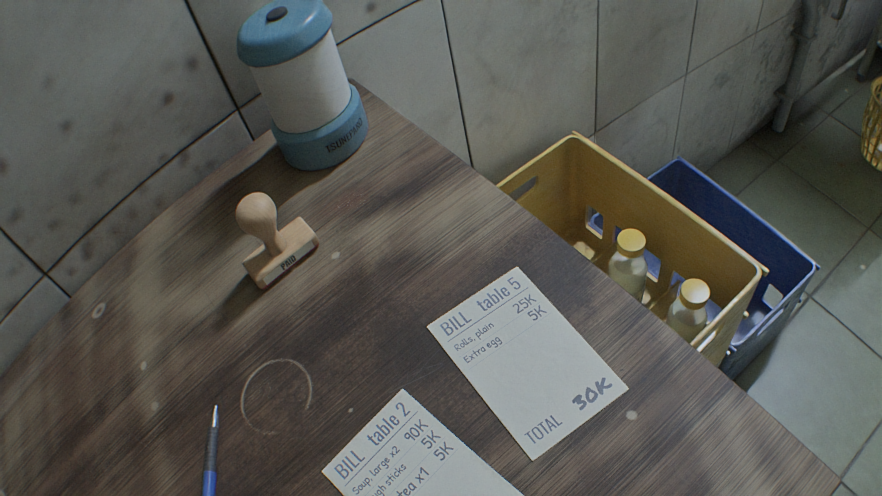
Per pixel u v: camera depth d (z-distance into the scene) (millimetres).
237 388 422
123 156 433
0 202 348
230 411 414
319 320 444
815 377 1241
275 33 383
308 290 456
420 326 440
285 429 407
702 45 1040
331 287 457
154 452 400
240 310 451
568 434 402
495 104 780
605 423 406
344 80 470
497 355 427
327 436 405
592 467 393
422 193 494
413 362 428
